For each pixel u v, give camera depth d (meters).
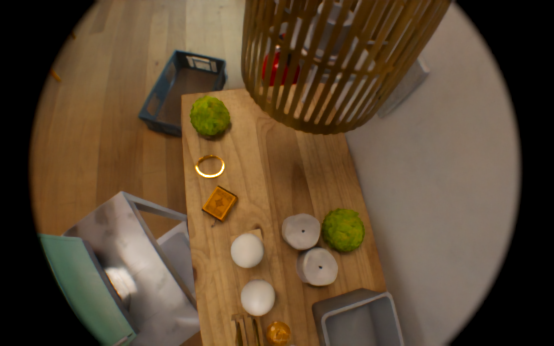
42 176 1.266
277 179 0.527
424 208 0.347
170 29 1.759
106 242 0.497
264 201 0.508
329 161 0.557
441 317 0.314
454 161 0.279
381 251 0.489
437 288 0.326
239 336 0.368
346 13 0.132
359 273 0.479
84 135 1.393
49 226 1.178
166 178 1.368
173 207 1.319
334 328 0.434
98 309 0.331
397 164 0.402
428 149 0.324
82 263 0.373
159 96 1.461
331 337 0.428
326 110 0.222
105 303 0.360
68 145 1.357
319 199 0.523
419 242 0.365
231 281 0.448
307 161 0.550
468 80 0.237
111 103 1.488
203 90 1.587
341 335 0.431
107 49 1.638
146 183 1.344
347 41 0.149
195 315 0.473
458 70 0.248
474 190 0.253
